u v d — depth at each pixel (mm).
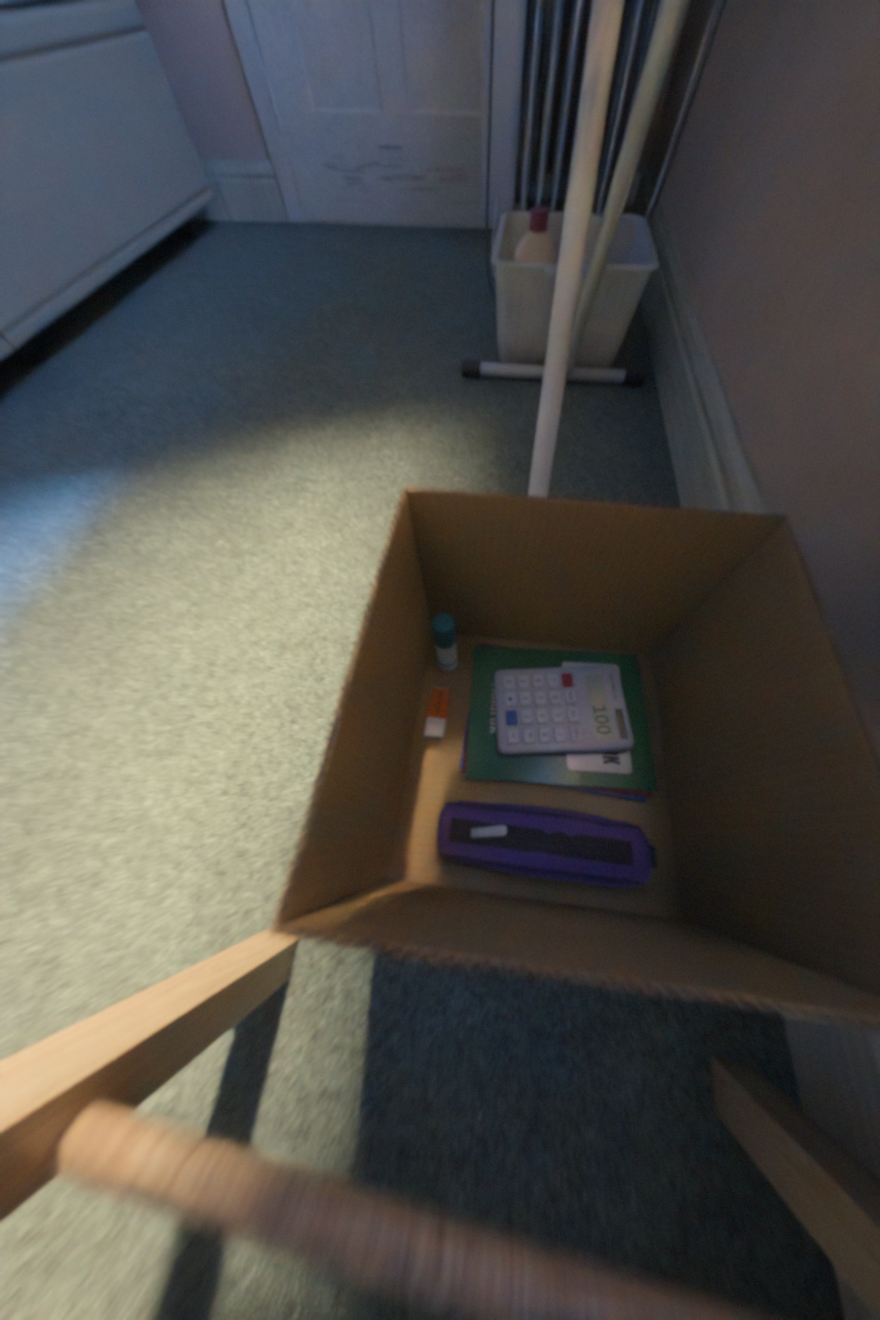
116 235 858
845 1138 252
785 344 411
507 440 666
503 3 705
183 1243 258
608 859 309
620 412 702
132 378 772
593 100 264
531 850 313
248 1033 307
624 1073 294
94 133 796
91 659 469
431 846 365
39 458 654
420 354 807
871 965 180
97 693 448
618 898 344
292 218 1179
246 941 304
